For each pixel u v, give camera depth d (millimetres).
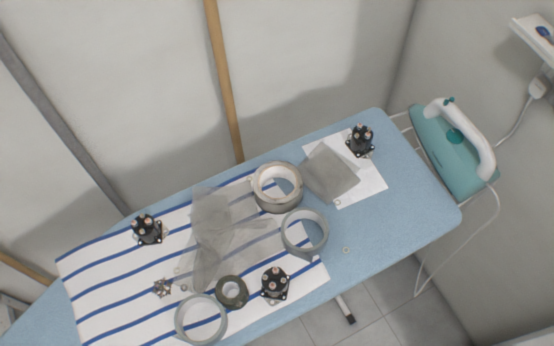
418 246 838
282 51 950
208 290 786
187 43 793
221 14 775
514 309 1222
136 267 803
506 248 1143
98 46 690
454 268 1480
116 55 727
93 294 774
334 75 1130
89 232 1150
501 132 968
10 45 590
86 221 1100
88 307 762
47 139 796
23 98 686
